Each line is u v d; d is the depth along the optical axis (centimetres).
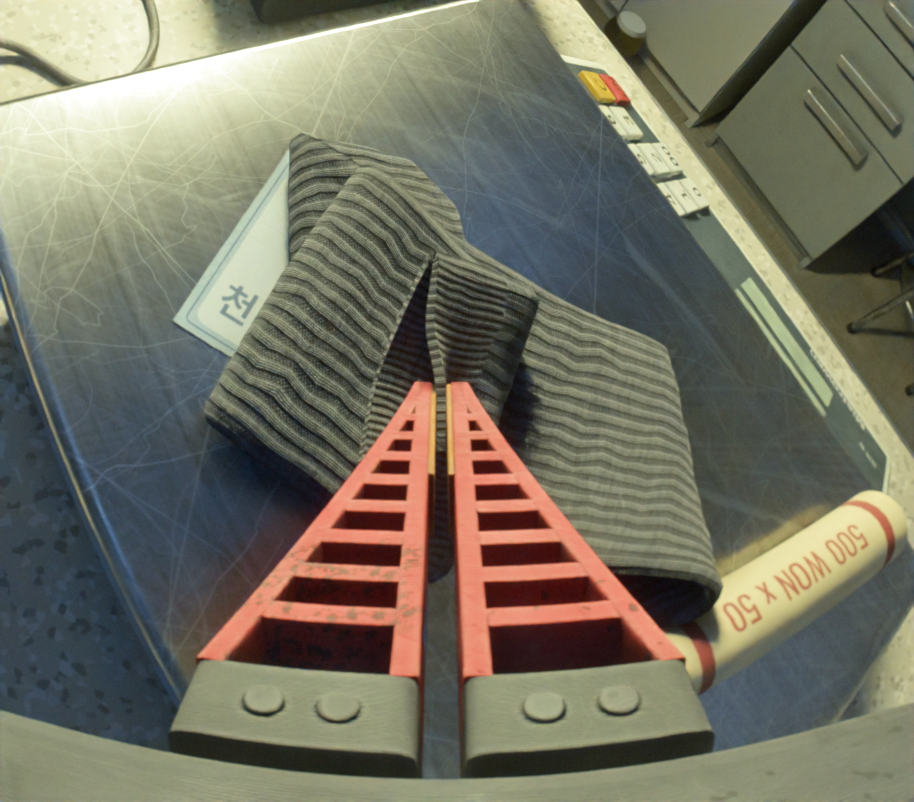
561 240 24.8
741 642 14.3
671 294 24.8
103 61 37.2
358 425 16.7
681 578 15.8
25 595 19.9
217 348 18.4
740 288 33.4
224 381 16.4
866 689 25.5
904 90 143.9
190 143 22.4
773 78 170.9
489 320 18.3
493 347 18.2
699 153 189.7
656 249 26.0
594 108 29.8
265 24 42.9
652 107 50.0
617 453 18.4
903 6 141.3
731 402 22.5
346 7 45.3
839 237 161.4
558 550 9.4
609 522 16.5
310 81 25.7
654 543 15.6
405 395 17.3
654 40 196.7
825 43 158.2
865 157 153.7
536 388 19.7
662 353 21.5
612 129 29.3
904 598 18.5
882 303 175.6
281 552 15.4
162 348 17.9
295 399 16.3
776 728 14.7
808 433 22.4
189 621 13.5
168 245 19.9
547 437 18.8
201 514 15.4
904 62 143.0
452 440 13.5
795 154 168.8
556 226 25.2
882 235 194.3
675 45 191.4
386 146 25.0
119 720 18.0
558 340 20.9
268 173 22.7
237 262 20.3
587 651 7.3
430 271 18.2
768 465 21.1
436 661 14.5
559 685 6.1
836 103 158.1
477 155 26.1
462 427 14.1
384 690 6.0
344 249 18.7
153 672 19.8
